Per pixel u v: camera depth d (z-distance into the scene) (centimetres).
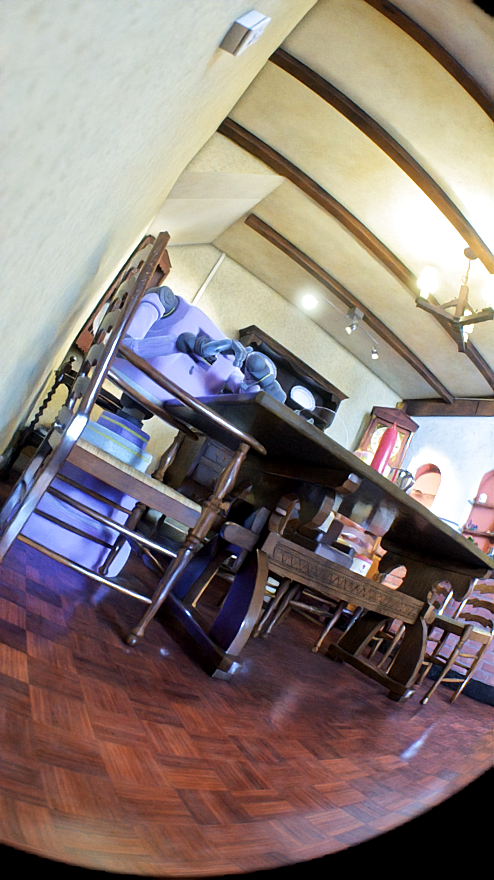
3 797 26.4
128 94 41.0
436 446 338.5
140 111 51.4
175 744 61.3
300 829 34.1
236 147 217.6
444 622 162.7
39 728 48.6
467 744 76.6
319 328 377.1
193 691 92.1
